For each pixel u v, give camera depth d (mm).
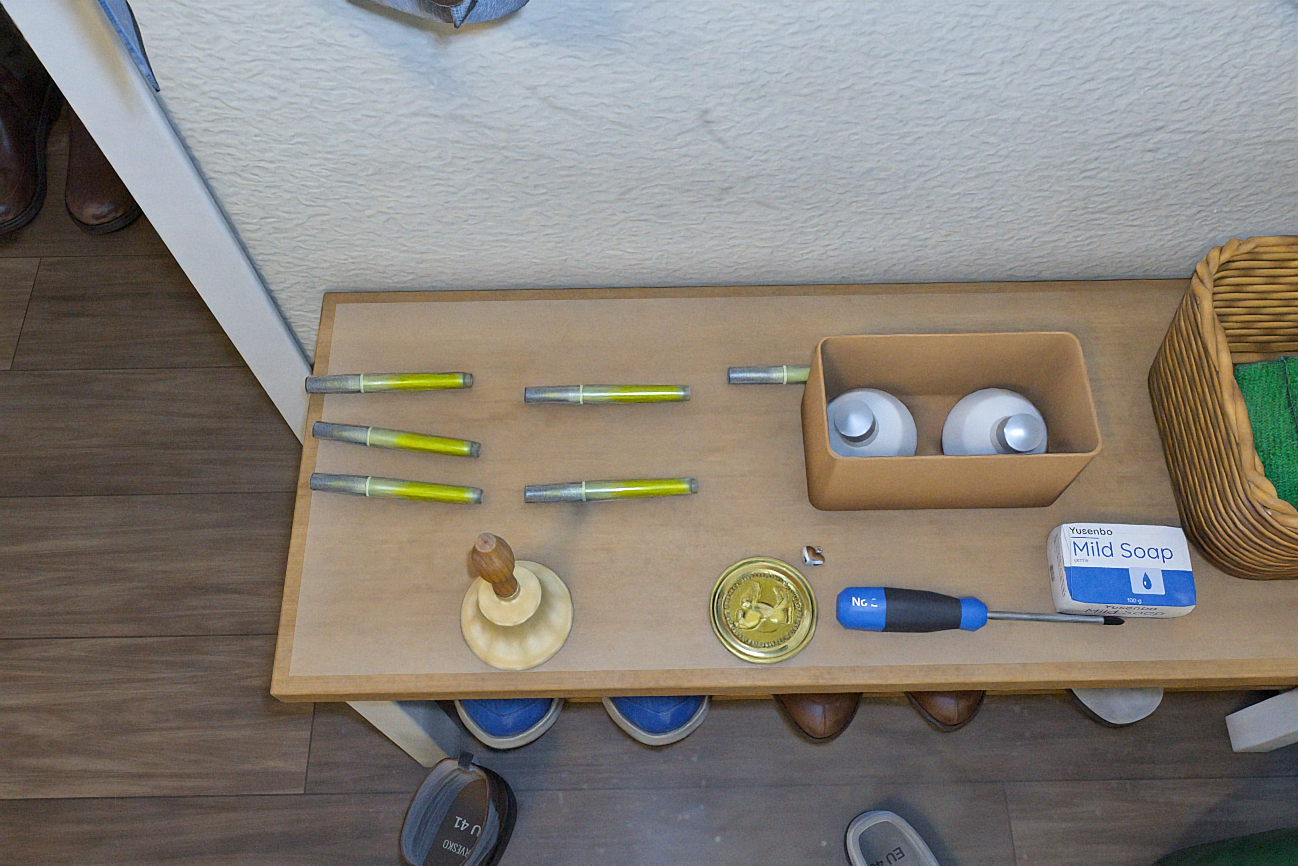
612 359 888
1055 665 777
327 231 850
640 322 904
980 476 767
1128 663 777
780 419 864
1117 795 1185
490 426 862
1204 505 771
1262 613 793
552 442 855
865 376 834
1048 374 828
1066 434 799
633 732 1038
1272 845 922
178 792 1190
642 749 1209
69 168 1510
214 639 1265
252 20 658
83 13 636
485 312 908
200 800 1186
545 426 862
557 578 799
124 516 1333
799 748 1208
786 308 909
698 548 816
